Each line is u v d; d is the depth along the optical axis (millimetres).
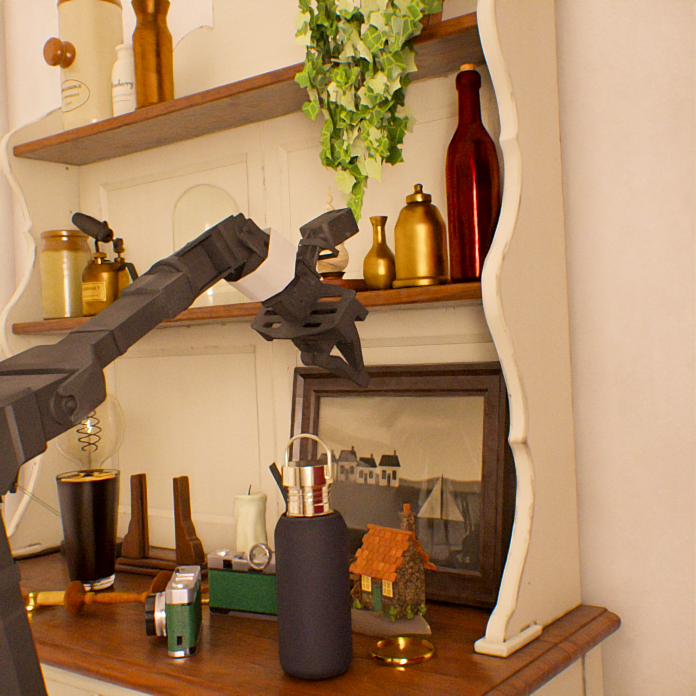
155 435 1546
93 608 1187
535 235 1037
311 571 887
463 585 1114
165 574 1113
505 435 1100
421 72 1167
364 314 879
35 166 1576
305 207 1337
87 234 1485
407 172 1229
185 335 1485
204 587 1239
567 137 1126
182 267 775
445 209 1194
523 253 1011
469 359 1178
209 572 1137
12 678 595
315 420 1294
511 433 1012
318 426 1298
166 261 777
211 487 1468
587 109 1109
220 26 1421
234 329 1418
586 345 1117
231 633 1055
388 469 1216
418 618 1010
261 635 1043
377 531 1056
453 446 1161
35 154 1530
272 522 1380
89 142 1463
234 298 1417
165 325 1426
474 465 1140
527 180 1026
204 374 1472
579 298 1121
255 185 1385
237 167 1417
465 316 1171
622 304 1089
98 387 628
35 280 1567
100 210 1608
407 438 1205
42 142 1487
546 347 1049
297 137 1333
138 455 1574
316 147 1322
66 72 1459
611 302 1097
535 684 892
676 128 1046
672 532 1059
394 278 1130
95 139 1444
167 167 1501
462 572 1121
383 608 1025
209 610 1153
